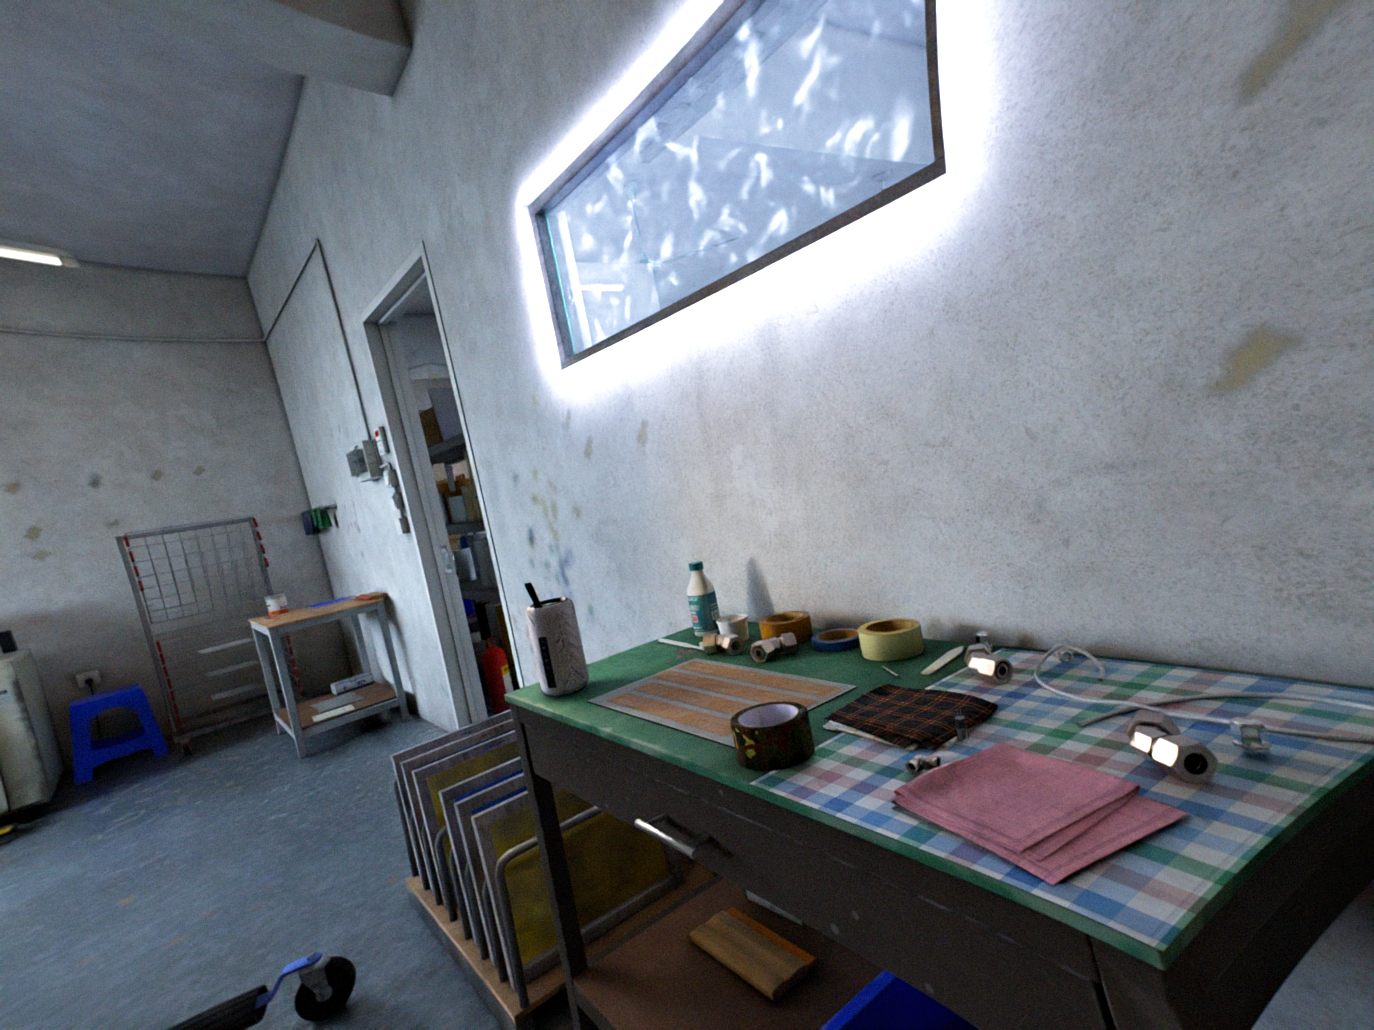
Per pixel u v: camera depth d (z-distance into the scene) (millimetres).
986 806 717
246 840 3142
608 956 1569
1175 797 706
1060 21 1004
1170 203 940
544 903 1795
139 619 5128
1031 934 618
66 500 4965
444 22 2287
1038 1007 637
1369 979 1006
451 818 1906
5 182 4215
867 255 1271
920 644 1245
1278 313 890
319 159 3544
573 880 1843
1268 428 911
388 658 4379
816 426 1440
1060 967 610
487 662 4034
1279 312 889
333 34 2408
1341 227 856
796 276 1404
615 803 1203
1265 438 914
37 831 3975
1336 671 925
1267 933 738
